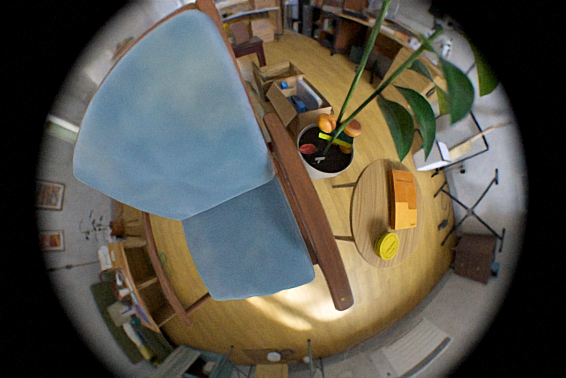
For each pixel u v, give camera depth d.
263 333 0.693
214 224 0.436
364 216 0.319
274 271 0.400
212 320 0.731
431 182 0.753
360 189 0.330
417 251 0.685
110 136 0.066
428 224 0.704
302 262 0.398
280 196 0.439
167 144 0.160
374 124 0.879
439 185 0.733
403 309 0.585
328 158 0.596
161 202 0.280
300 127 0.732
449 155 0.426
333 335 0.640
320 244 0.244
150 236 0.282
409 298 0.602
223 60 0.096
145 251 0.861
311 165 0.599
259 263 0.408
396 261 0.285
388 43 0.455
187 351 0.517
